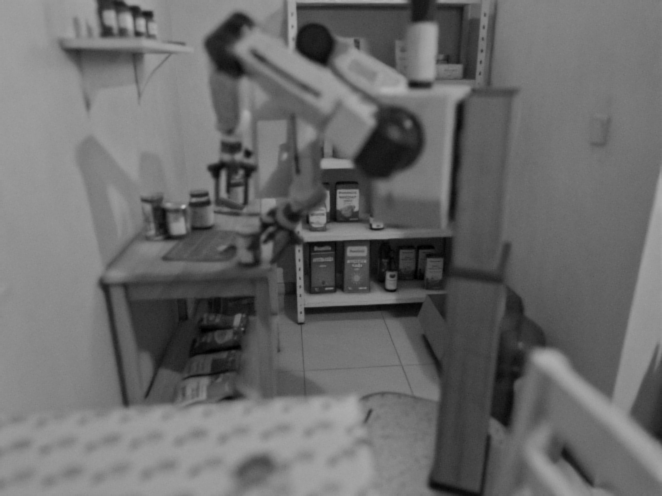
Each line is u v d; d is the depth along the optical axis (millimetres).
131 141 1835
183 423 857
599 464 580
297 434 830
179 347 2140
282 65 987
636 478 525
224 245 1688
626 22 1452
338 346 2526
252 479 740
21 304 1055
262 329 1581
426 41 1101
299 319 2729
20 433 836
